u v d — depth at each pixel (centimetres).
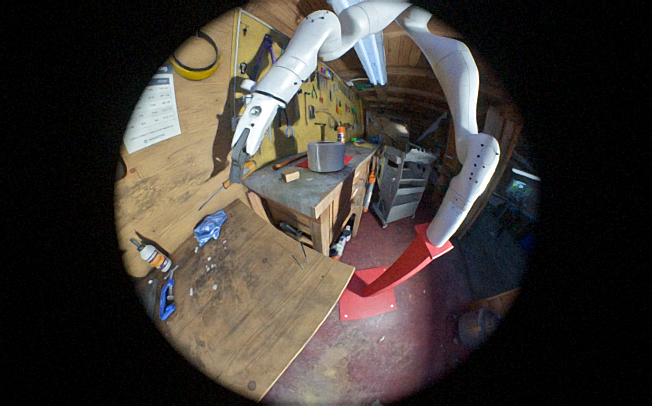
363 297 68.6
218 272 14.8
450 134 89.7
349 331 41.5
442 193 142.1
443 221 17.6
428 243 21.7
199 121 14.3
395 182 107.3
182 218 17.0
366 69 51.6
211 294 8.9
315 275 20.4
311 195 29.8
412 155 83.7
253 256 22.5
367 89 114.8
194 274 10.2
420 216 152.6
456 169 87.8
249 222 32.9
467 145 7.5
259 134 12.7
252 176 45.5
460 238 86.9
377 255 108.0
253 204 53.5
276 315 11.2
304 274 20.5
